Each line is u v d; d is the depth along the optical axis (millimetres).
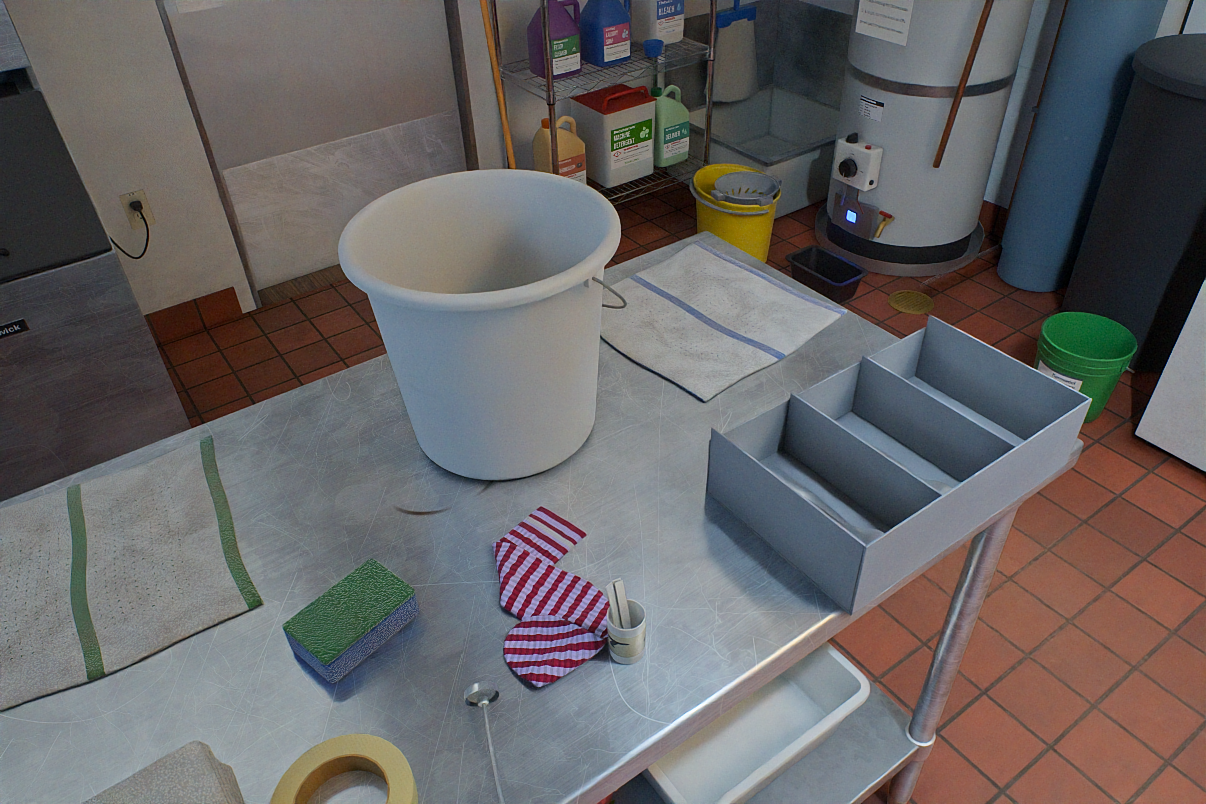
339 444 1091
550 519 973
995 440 934
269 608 894
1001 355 1030
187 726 792
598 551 940
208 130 2723
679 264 1403
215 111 2708
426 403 960
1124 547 2093
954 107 2674
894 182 2933
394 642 857
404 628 869
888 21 2673
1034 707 1772
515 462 1000
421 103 3086
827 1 3535
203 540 964
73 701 816
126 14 2408
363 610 844
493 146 3286
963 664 1856
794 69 3806
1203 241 2340
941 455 1007
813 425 987
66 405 1997
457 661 837
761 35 3766
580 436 1043
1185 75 2166
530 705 798
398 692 813
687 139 3436
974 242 3260
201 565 936
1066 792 1634
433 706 800
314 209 3050
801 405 991
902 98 2769
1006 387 1042
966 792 1640
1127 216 2425
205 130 2718
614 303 1318
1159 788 1635
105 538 973
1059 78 2615
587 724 781
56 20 2324
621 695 803
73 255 1824
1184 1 2516
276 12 2669
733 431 971
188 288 2884
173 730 789
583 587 896
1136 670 1831
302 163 2945
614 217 941
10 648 860
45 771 762
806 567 894
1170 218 2339
